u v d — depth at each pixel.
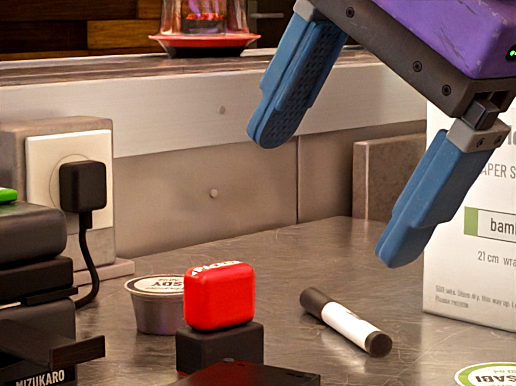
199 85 1.131
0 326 0.632
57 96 1.008
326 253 1.106
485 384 0.625
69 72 1.192
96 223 0.972
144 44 4.214
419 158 1.368
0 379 0.648
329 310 0.848
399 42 0.505
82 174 0.924
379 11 0.510
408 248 0.538
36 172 0.921
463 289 0.865
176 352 0.744
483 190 0.842
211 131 1.151
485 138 0.504
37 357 0.577
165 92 1.100
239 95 1.174
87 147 0.956
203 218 1.173
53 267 0.672
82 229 0.943
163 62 1.377
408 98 1.384
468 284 0.861
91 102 1.036
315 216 1.302
